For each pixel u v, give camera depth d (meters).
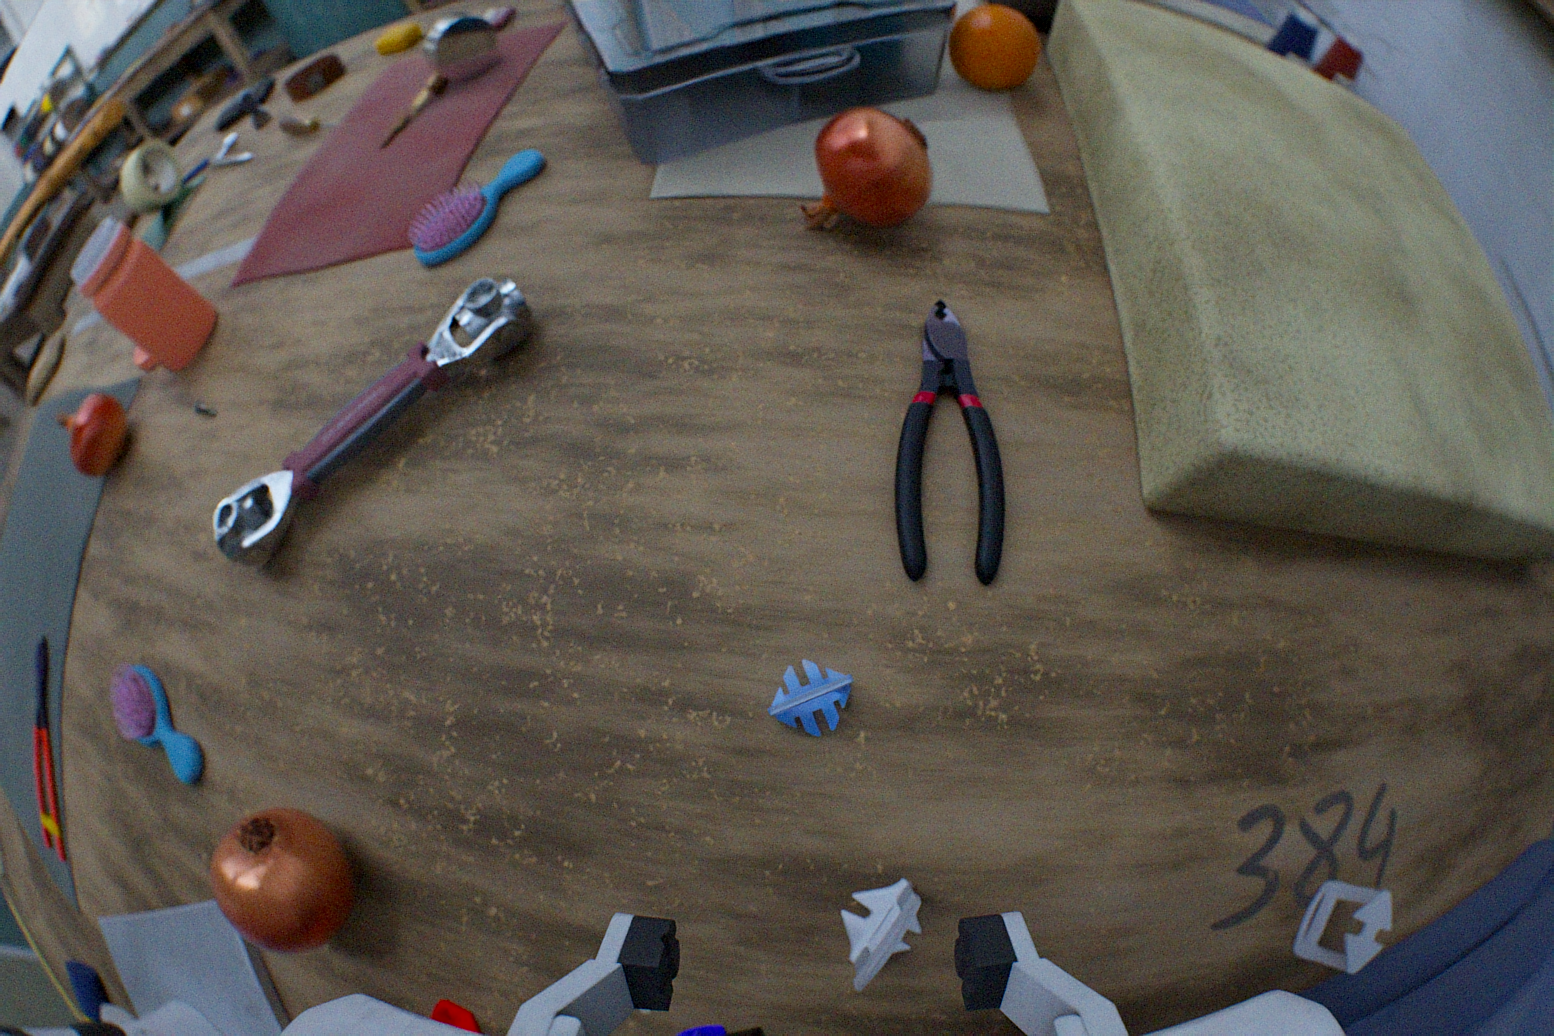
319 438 0.284
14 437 1.496
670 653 0.266
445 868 0.231
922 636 0.264
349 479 0.306
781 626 0.269
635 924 0.116
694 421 0.308
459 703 0.259
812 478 0.294
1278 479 0.218
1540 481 0.190
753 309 0.332
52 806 0.204
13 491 0.342
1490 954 0.082
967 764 0.243
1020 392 0.307
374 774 0.246
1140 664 0.254
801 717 0.252
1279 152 0.281
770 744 0.250
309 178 0.433
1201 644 0.255
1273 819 0.220
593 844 0.236
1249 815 0.222
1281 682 0.244
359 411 0.288
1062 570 0.272
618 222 0.366
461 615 0.275
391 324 0.348
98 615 0.280
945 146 0.383
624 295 0.341
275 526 0.270
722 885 0.229
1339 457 0.202
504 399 0.319
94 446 0.285
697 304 0.336
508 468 0.303
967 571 0.274
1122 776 0.236
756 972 0.214
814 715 0.254
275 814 0.199
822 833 0.236
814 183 0.368
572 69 0.454
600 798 0.243
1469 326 0.232
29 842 0.184
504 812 0.241
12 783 0.205
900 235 0.350
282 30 1.858
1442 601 0.248
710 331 0.328
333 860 0.200
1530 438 0.201
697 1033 0.200
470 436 0.312
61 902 0.170
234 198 0.452
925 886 0.225
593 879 0.230
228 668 0.266
